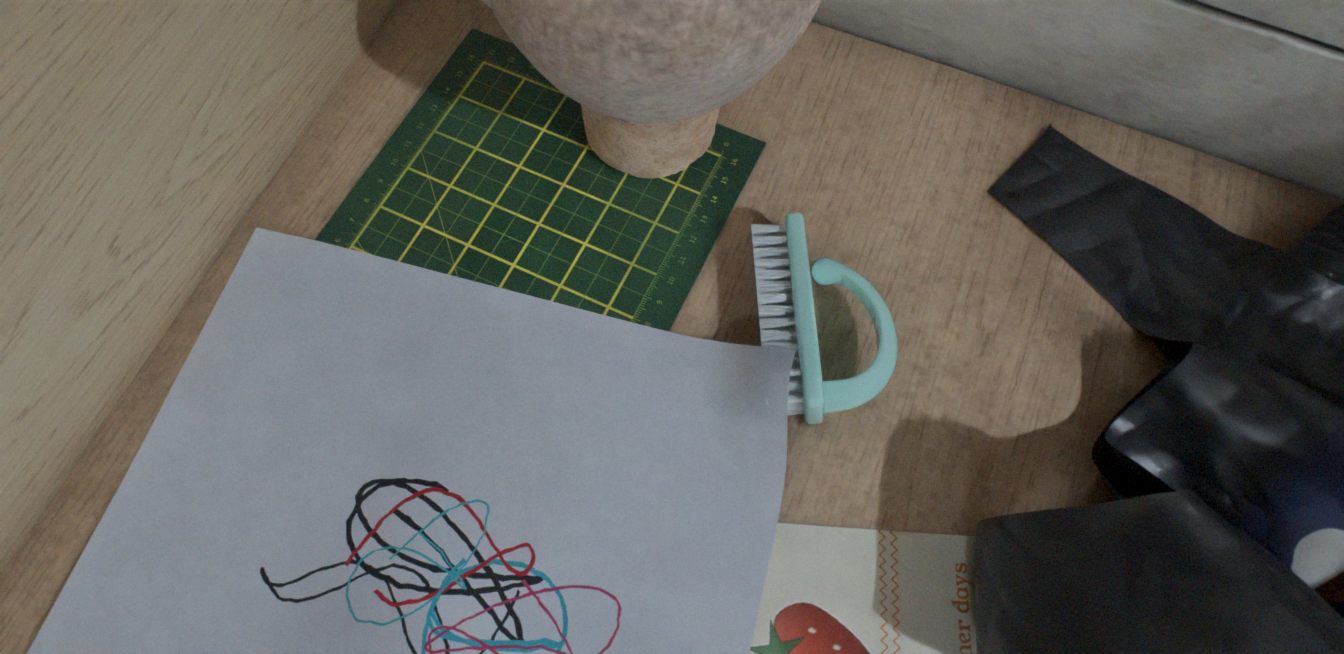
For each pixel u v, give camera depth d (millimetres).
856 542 365
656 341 398
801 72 469
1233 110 429
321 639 341
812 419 377
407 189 430
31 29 278
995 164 448
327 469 370
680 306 407
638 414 385
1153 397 369
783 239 398
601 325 401
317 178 434
